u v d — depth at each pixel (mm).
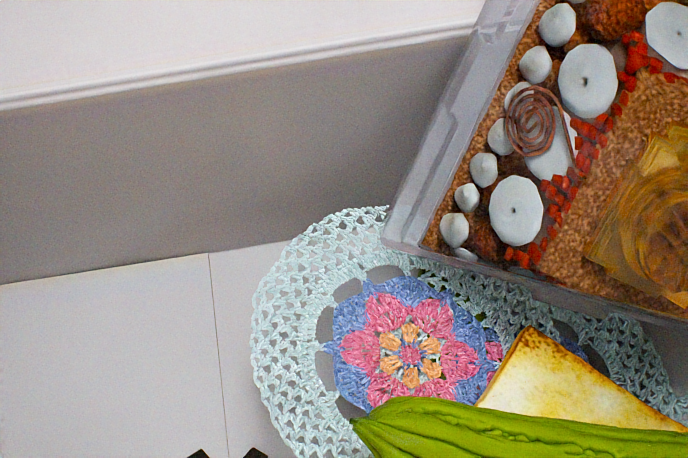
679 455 624
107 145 661
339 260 753
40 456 718
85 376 734
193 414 720
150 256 757
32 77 624
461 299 692
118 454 715
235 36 623
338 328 665
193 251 758
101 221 719
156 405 724
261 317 659
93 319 747
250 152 681
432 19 621
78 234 727
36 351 742
